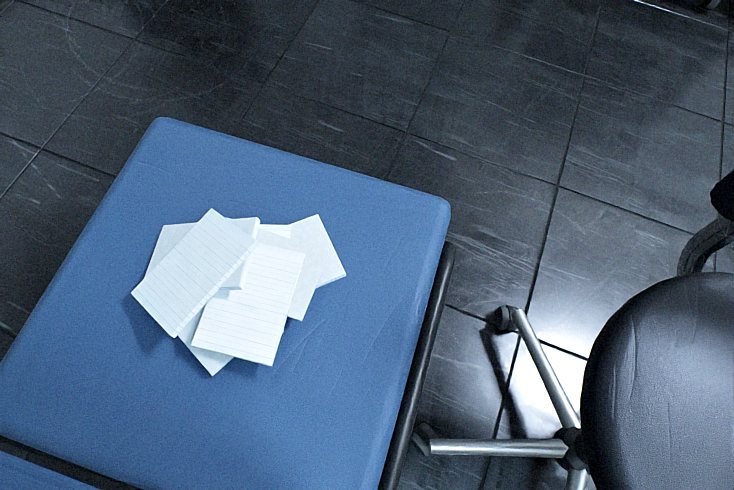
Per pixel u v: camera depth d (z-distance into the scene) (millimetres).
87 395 448
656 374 454
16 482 287
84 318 479
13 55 1238
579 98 1285
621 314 497
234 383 461
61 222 1045
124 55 1258
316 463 435
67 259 507
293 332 485
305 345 480
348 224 540
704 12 1468
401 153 1173
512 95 1273
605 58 1354
